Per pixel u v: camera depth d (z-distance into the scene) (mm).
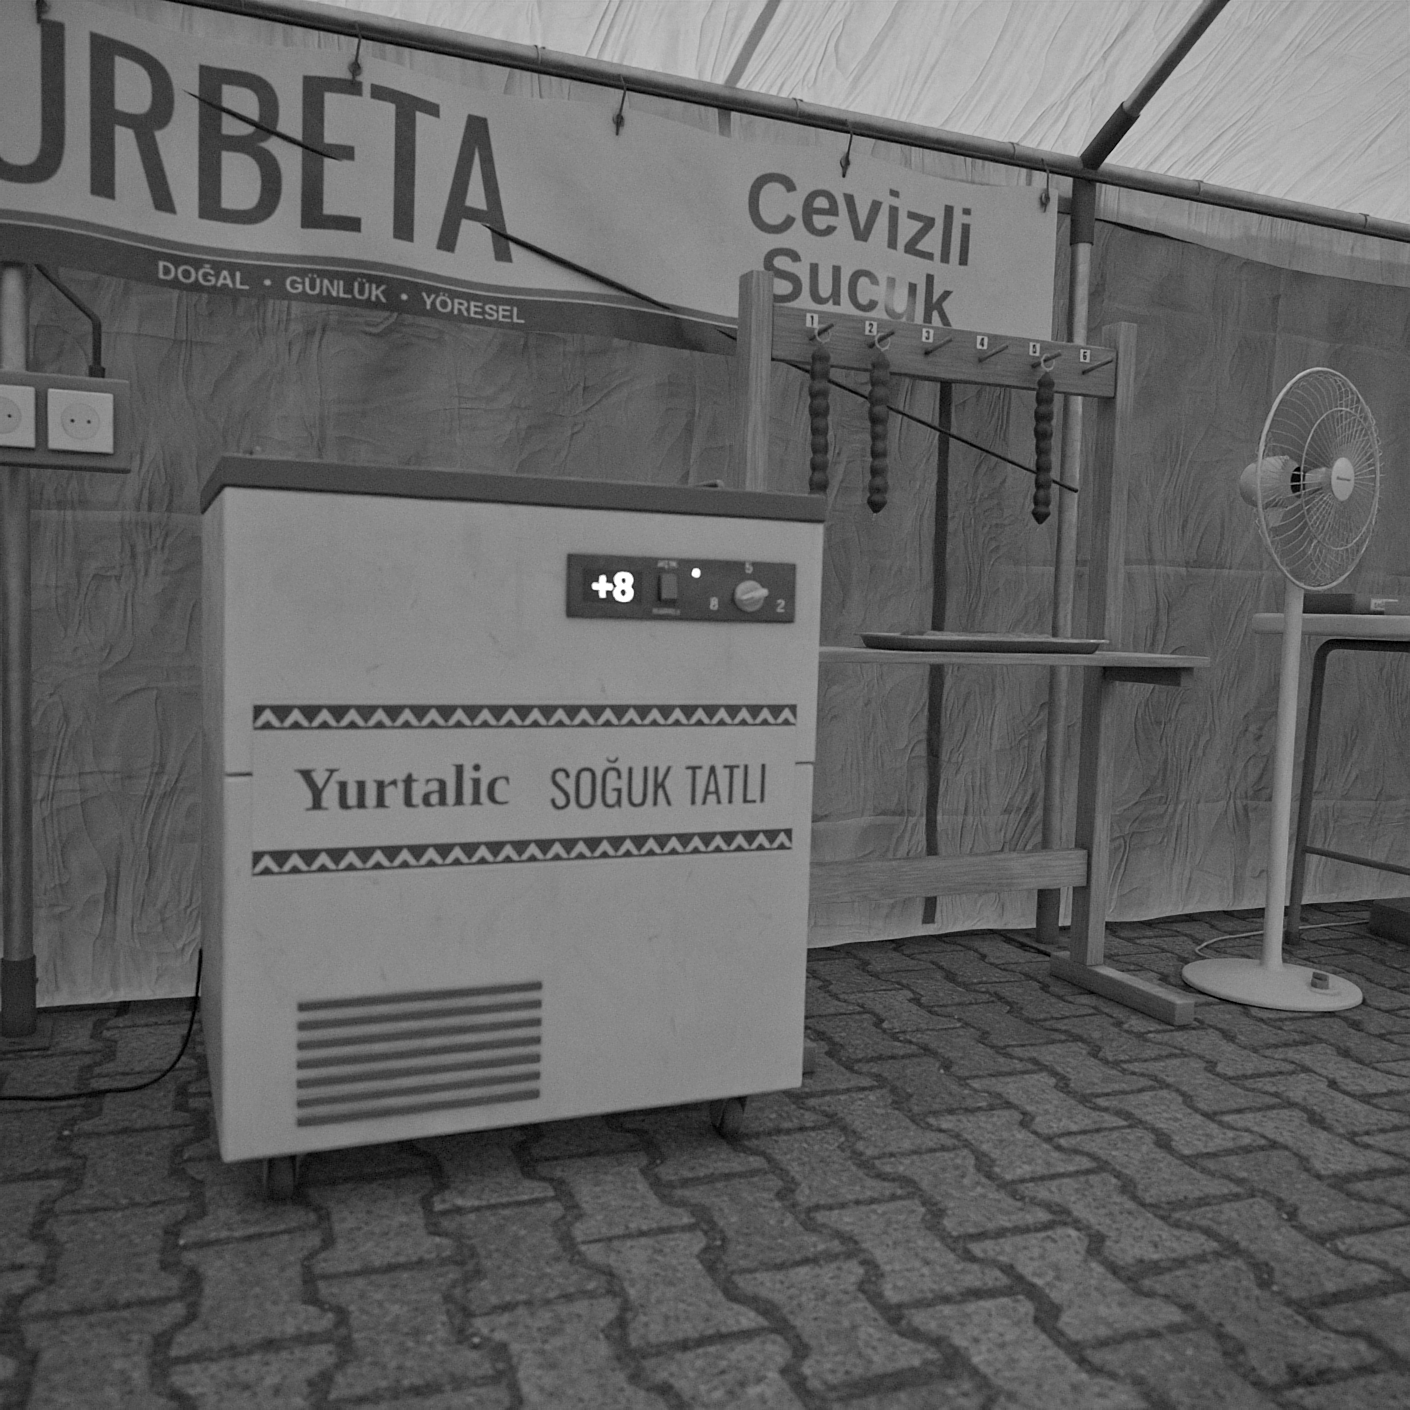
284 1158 1531
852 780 2726
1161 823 3045
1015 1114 1881
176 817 2202
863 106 2521
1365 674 3296
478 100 2206
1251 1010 2425
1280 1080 2053
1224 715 3102
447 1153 1688
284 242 2120
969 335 2316
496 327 2253
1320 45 2554
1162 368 2954
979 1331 1305
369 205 2151
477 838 1519
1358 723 3277
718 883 1646
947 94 2528
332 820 1452
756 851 1662
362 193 2145
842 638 2684
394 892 1486
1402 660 3331
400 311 2193
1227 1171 1706
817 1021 2280
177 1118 1775
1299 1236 1531
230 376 2179
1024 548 2831
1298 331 3084
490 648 1508
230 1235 1458
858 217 2505
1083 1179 1668
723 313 2420
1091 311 2865
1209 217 2918
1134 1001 2400
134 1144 1687
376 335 2283
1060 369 2398
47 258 1968
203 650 1851
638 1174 1643
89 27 1966
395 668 1467
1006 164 2621
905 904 2791
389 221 2165
